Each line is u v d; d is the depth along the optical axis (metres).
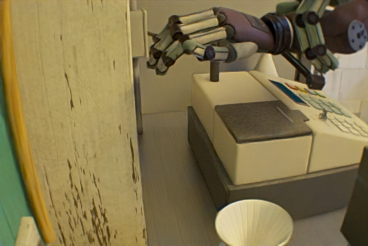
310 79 0.484
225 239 0.484
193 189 0.760
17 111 0.399
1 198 0.361
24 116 0.447
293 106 0.674
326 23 0.476
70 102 0.452
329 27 0.470
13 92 0.388
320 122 0.621
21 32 0.399
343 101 2.043
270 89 0.761
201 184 0.776
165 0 0.997
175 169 0.832
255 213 0.540
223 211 0.524
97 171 0.503
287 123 0.595
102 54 0.434
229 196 0.588
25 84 0.429
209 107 0.709
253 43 0.460
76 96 0.451
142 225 0.561
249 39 0.452
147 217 0.677
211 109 0.695
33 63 0.420
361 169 0.424
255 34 0.457
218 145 0.666
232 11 0.454
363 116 2.125
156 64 0.461
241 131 0.571
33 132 0.459
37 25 0.401
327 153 0.602
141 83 1.092
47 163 0.483
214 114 0.683
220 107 0.658
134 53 0.864
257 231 0.537
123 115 0.475
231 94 0.732
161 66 0.446
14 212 0.401
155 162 0.860
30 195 0.450
